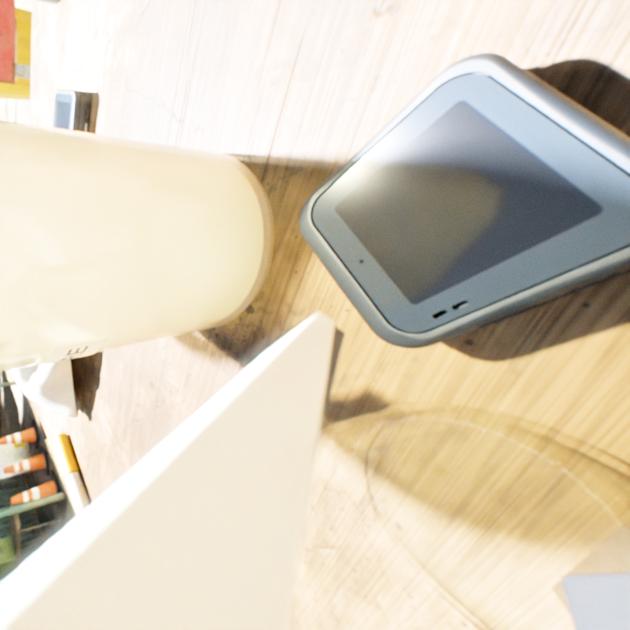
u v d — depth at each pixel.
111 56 0.257
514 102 0.075
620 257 0.065
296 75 0.135
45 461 3.859
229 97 0.164
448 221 0.087
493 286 0.081
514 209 0.077
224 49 0.164
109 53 0.259
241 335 0.171
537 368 0.087
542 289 0.074
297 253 0.141
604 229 0.067
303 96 0.133
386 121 0.110
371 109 0.114
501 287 0.080
